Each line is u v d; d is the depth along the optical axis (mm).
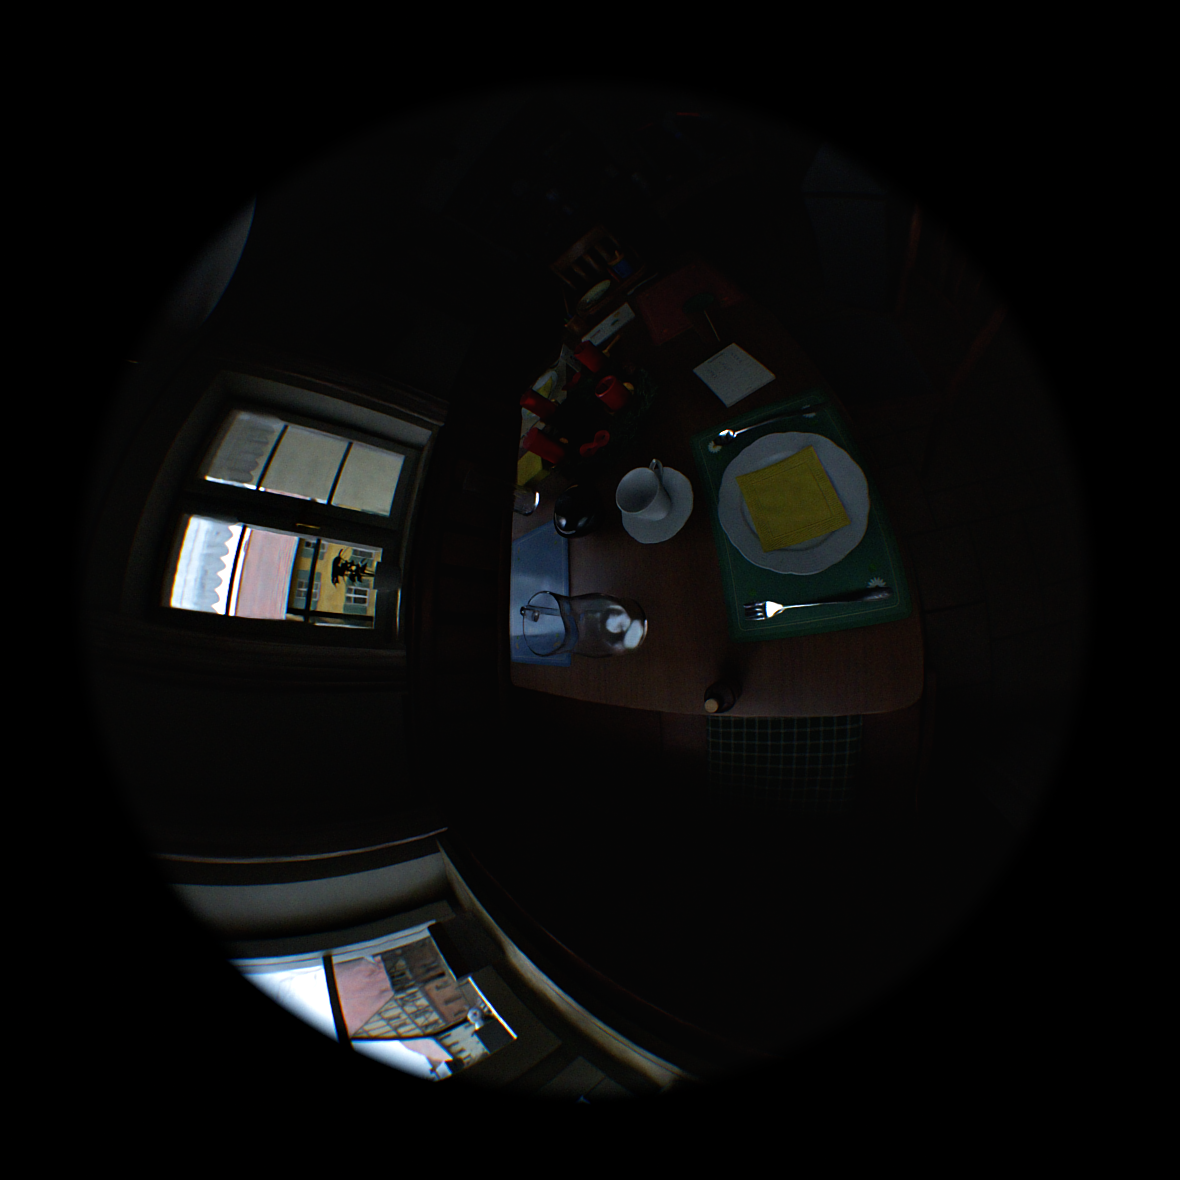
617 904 303
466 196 772
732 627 330
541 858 485
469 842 458
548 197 1015
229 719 339
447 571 1089
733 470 330
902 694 161
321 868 241
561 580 591
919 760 215
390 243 699
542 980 146
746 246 806
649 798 654
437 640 968
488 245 1506
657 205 565
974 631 296
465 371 1255
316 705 599
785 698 267
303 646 555
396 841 376
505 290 1770
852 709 203
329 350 640
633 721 746
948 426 324
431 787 695
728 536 329
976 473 270
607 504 529
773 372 295
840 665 225
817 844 288
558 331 2391
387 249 596
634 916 267
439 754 856
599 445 465
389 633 1004
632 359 526
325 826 335
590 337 663
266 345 359
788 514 280
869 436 586
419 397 935
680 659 382
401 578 911
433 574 998
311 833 280
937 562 421
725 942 167
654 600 429
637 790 688
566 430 613
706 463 378
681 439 419
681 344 426
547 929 232
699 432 395
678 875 351
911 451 465
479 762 1010
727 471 334
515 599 718
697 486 393
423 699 874
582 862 432
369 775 665
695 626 373
